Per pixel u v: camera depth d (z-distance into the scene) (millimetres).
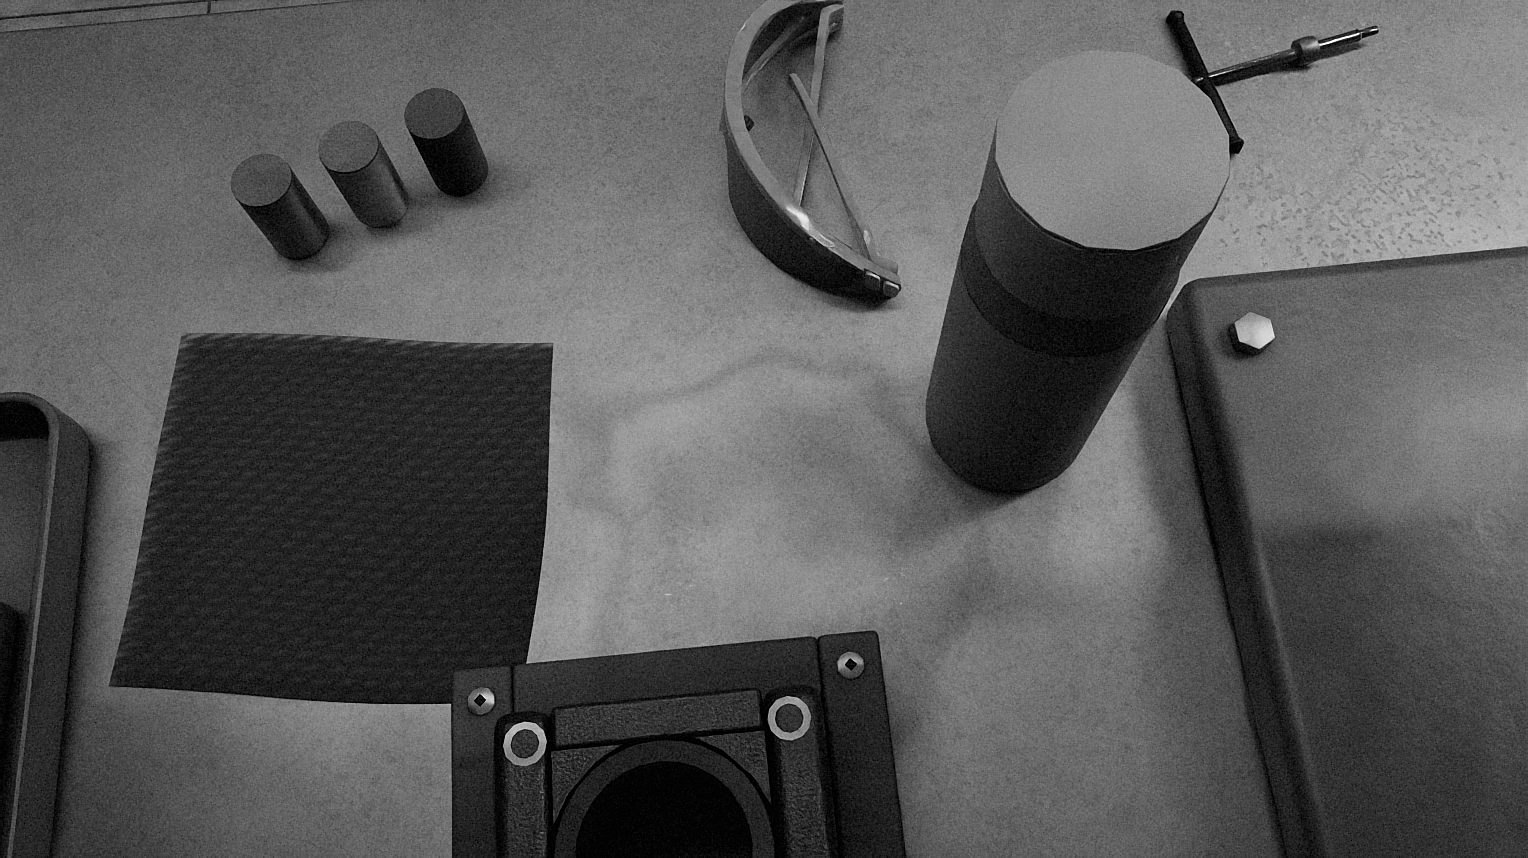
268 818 488
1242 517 482
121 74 609
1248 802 478
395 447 538
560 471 532
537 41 608
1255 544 477
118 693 507
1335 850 438
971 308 408
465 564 519
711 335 551
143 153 593
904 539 517
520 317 558
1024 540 515
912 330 549
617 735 407
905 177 575
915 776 485
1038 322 384
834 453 531
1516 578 468
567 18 612
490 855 437
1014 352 405
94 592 521
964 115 585
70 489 519
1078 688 494
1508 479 481
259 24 616
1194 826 475
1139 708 491
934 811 480
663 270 563
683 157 583
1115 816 478
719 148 584
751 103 591
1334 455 487
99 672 510
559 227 572
